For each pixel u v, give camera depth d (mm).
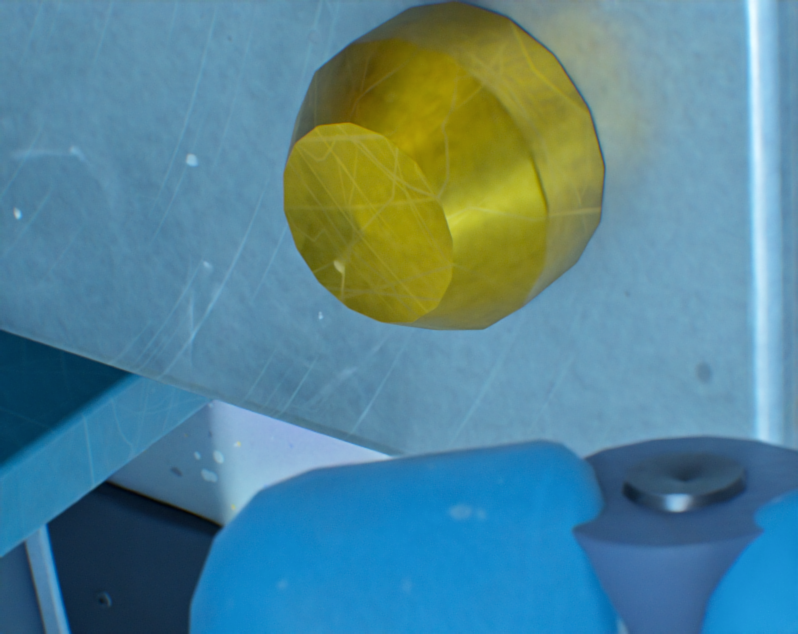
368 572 79
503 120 231
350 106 233
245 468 731
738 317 240
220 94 274
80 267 308
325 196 238
